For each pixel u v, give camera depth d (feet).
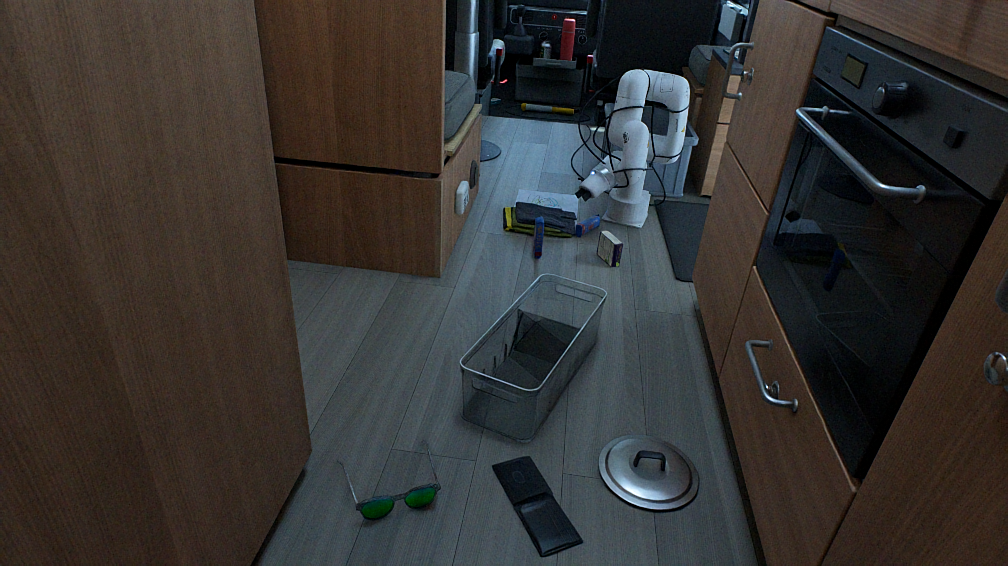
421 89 4.664
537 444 3.807
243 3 2.256
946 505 1.688
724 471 3.704
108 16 1.627
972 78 1.890
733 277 3.974
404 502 3.380
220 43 2.142
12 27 1.358
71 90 1.536
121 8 1.669
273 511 3.055
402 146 4.905
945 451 1.718
